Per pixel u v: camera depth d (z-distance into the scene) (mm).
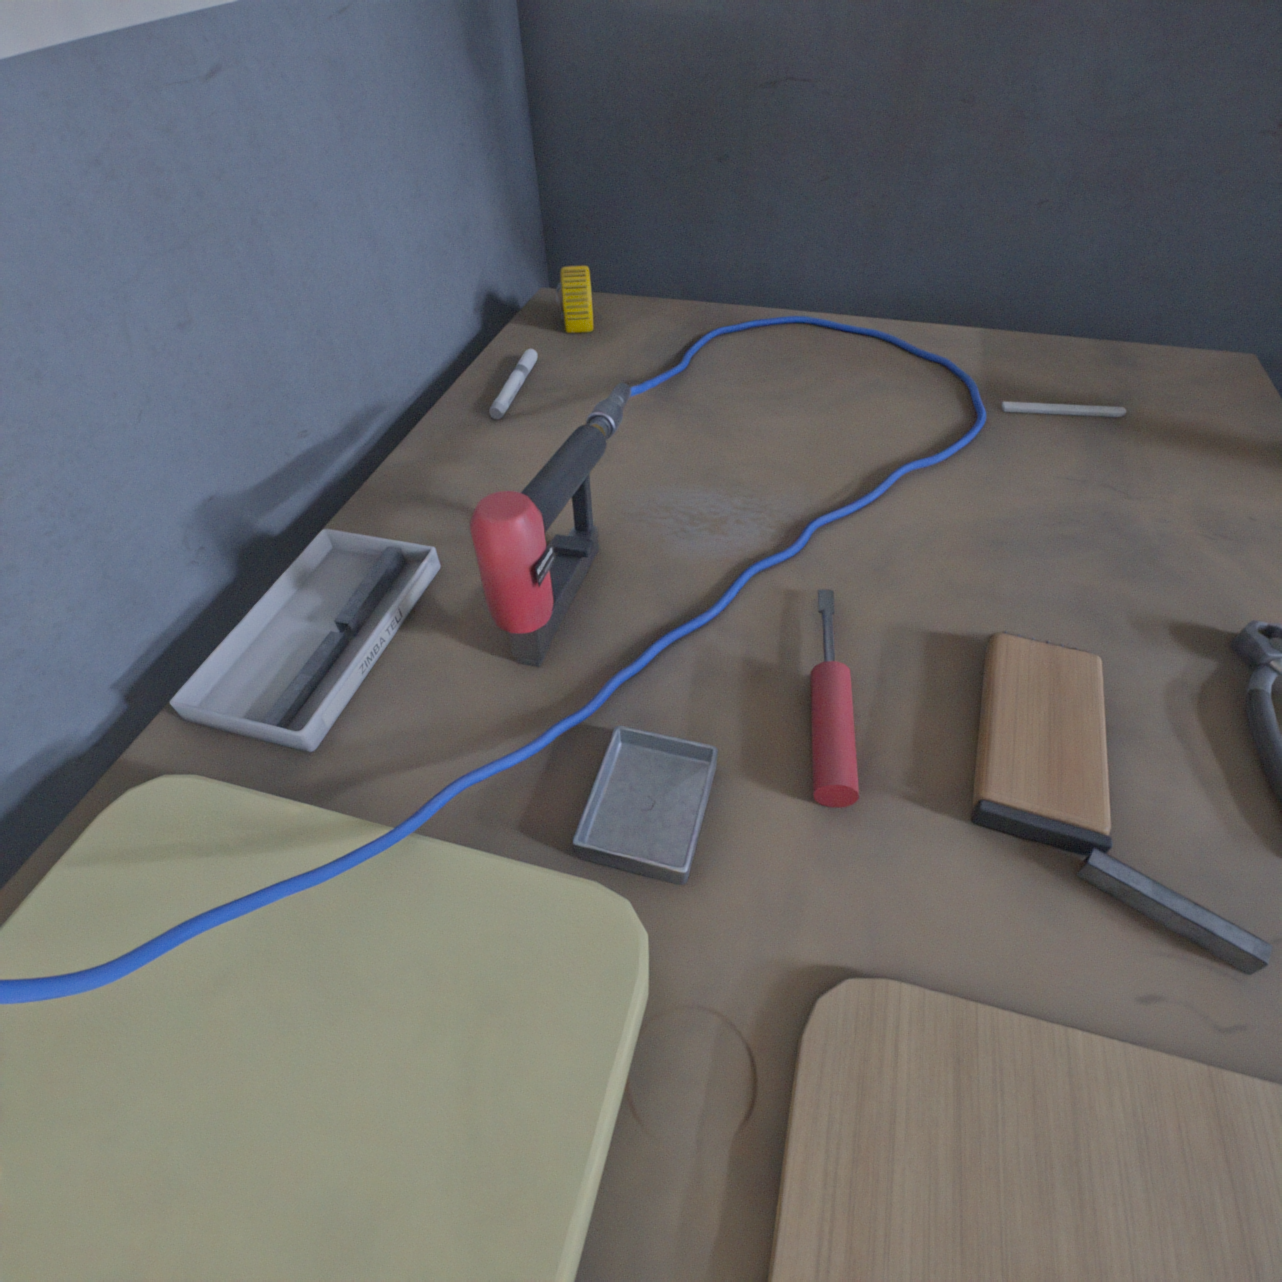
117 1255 292
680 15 882
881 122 904
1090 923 408
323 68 632
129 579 544
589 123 993
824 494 682
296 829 418
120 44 464
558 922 378
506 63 922
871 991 377
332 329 706
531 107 998
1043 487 680
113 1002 357
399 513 681
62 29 430
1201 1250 304
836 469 708
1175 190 872
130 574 544
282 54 588
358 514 682
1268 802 456
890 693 522
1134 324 987
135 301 507
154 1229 297
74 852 412
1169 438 730
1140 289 956
